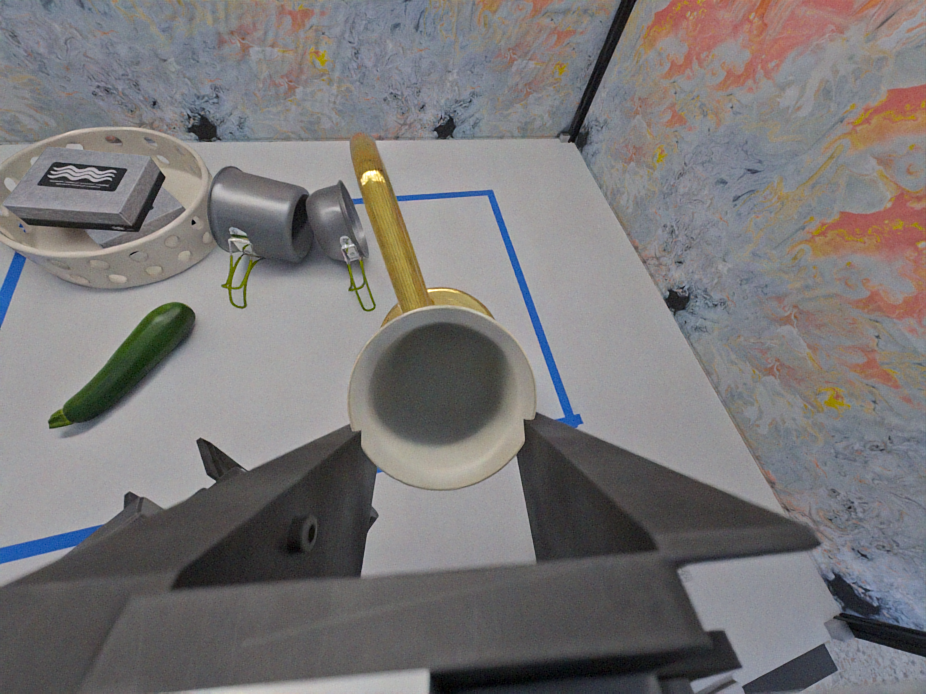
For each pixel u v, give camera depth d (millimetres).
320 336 539
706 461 546
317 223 513
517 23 638
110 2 494
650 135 654
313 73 629
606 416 554
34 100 567
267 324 534
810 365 465
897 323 380
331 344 536
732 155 518
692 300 624
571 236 727
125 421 445
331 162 715
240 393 483
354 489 97
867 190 386
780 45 441
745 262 525
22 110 574
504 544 450
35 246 521
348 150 739
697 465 540
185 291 538
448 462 118
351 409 105
